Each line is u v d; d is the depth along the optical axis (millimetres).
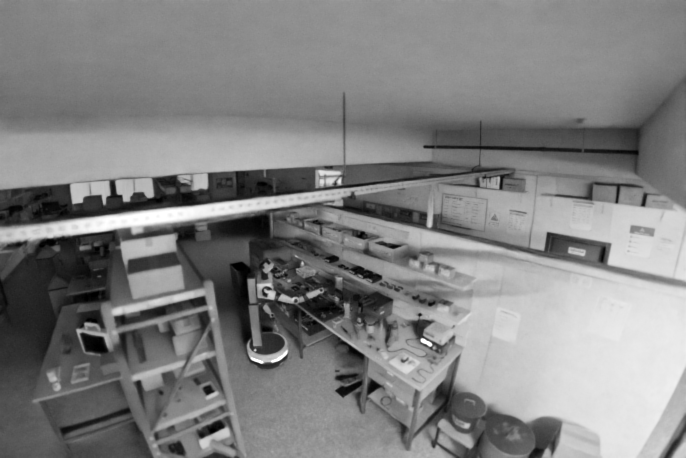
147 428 1304
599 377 1483
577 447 1314
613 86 1159
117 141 2251
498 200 4386
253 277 3199
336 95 1946
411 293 2718
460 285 2143
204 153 2779
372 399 2567
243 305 4810
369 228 3201
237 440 1699
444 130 5057
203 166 2789
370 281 2995
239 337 3885
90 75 1056
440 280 2263
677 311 1147
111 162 2240
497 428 1699
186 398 1637
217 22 734
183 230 8744
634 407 1282
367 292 3345
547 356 1788
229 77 1364
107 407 2351
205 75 1290
